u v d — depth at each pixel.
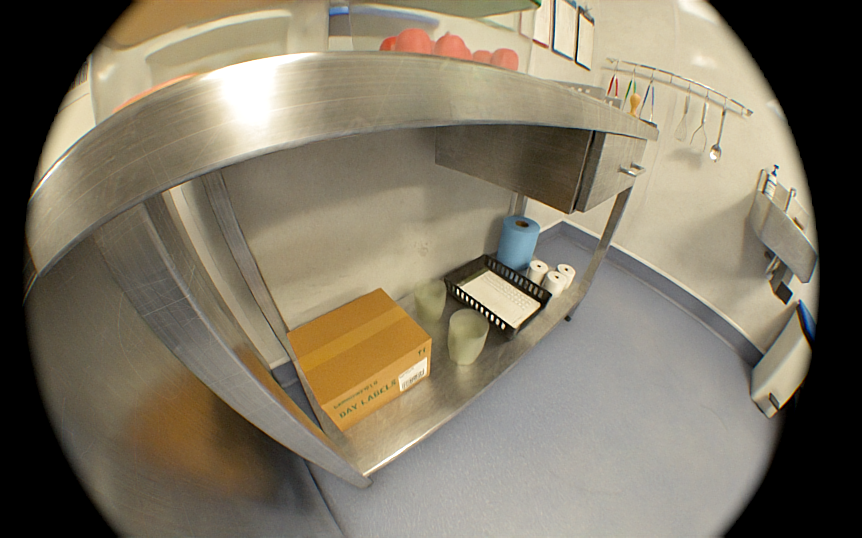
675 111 0.766
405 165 0.720
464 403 0.642
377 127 0.110
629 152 0.456
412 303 0.946
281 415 0.218
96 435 0.059
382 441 0.563
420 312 0.910
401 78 0.101
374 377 0.530
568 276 0.943
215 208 0.407
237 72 0.062
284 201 0.565
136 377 0.142
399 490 0.609
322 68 0.080
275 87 0.074
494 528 0.506
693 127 0.721
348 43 0.436
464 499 0.583
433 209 0.884
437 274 1.100
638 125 0.356
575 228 1.616
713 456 0.448
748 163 0.509
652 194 1.087
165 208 0.107
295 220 0.609
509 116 0.154
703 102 0.599
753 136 0.411
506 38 0.638
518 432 0.736
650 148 0.988
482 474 0.639
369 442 0.560
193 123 0.062
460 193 0.923
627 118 0.300
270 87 0.073
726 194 0.697
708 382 0.718
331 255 0.732
